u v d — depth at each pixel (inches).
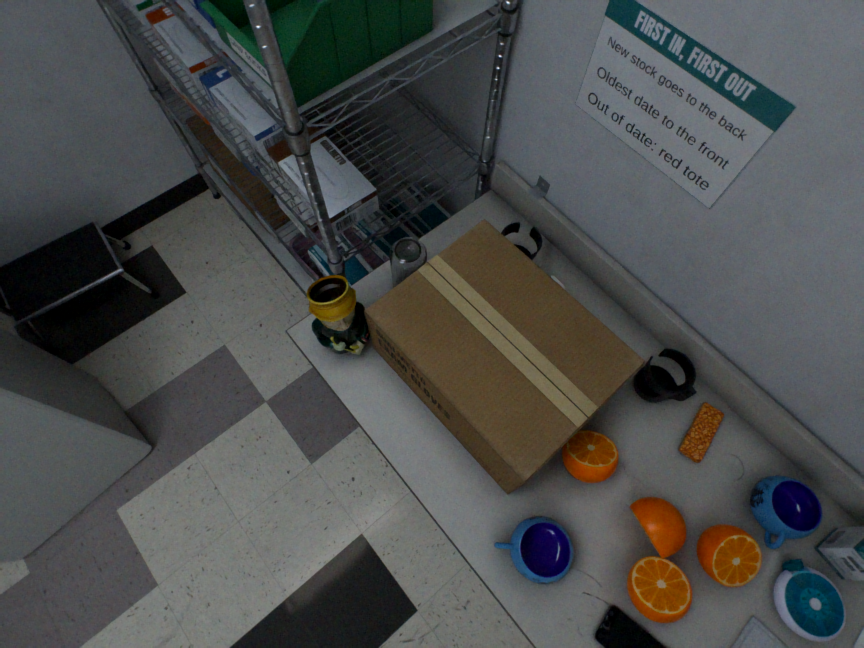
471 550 36.07
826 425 35.50
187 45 49.12
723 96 27.20
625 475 38.37
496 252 37.47
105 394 71.91
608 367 33.94
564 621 34.35
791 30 23.05
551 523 34.53
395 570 67.19
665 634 34.13
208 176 83.36
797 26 22.78
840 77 22.66
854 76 22.24
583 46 32.43
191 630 64.03
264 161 55.33
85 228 77.87
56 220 77.94
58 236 80.10
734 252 32.83
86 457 62.20
